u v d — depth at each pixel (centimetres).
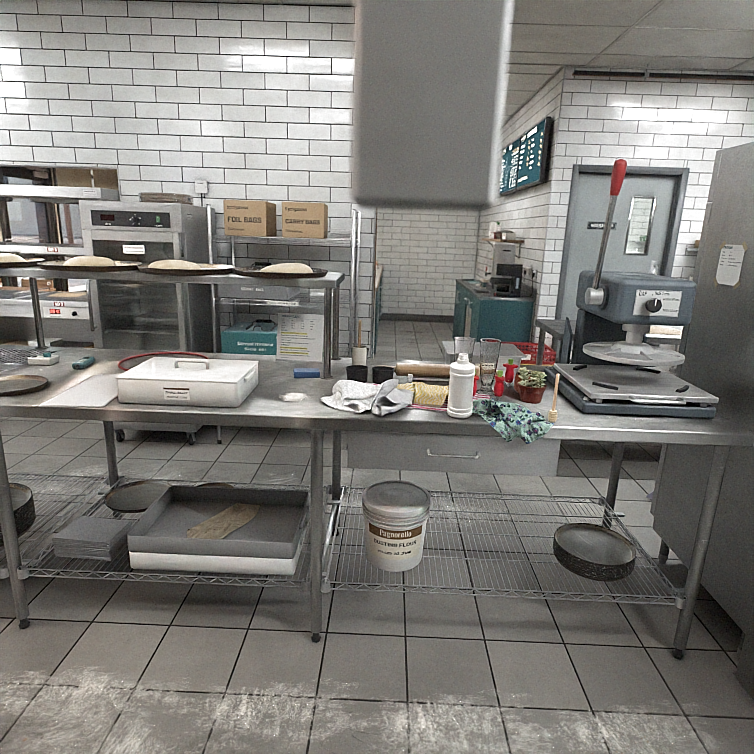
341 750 160.0
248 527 213.4
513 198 644.5
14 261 218.6
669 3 337.8
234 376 182.7
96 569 239.3
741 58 432.0
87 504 294.0
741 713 177.4
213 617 212.5
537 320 392.5
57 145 384.6
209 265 238.8
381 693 180.2
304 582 193.9
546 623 215.6
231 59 367.6
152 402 178.9
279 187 388.4
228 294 356.0
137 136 382.0
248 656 193.8
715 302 216.8
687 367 235.1
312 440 180.3
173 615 212.8
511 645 203.3
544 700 179.7
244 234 351.3
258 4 358.7
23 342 429.9
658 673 192.6
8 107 378.9
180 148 383.4
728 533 203.1
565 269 509.9
